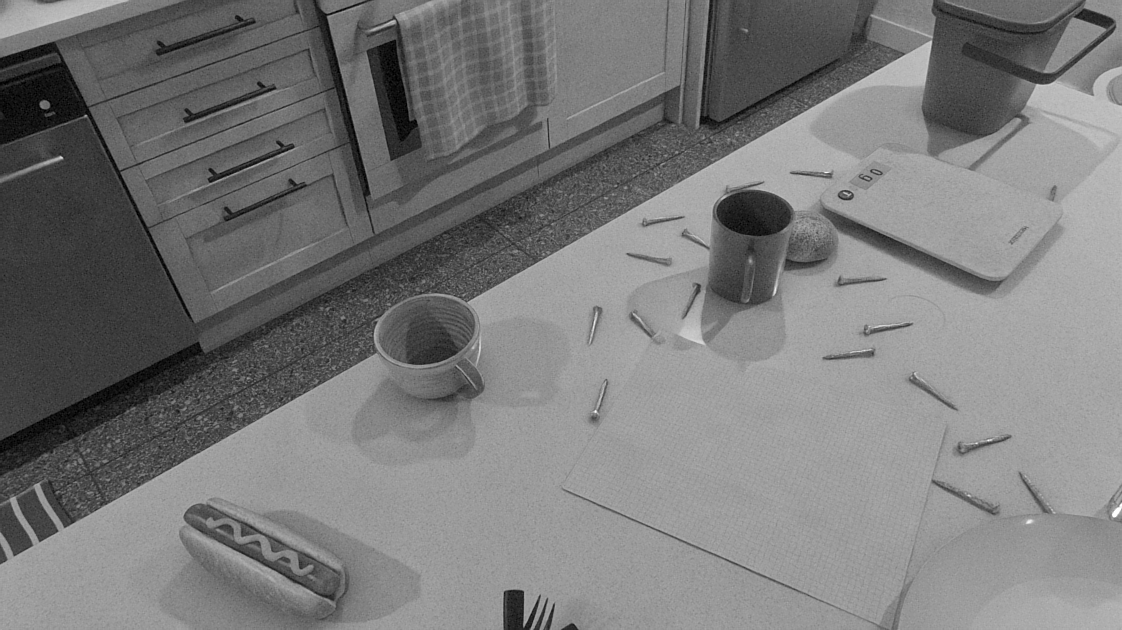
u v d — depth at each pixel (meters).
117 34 1.582
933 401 0.783
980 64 1.028
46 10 1.509
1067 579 0.644
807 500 0.711
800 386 0.803
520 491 0.733
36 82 1.523
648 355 0.840
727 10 2.502
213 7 1.674
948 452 0.742
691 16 2.580
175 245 1.880
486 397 0.812
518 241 2.429
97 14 1.507
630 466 0.744
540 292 0.916
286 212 2.029
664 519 0.704
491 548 0.694
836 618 0.638
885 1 3.086
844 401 0.787
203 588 0.681
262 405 2.024
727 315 0.877
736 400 0.794
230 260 1.999
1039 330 0.842
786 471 0.733
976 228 0.931
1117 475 0.718
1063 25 1.032
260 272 2.062
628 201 2.543
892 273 0.912
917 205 0.966
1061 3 0.994
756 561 0.673
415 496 0.734
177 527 0.723
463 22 1.938
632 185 2.601
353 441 0.781
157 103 1.701
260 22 1.749
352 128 2.043
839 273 0.916
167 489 0.752
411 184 2.222
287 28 1.784
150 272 1.862
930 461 0.734
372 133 2.009
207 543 0.661
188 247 1.903
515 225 2.484
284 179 1.969
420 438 0.780
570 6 2.266
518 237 2.443
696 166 2.658
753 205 0.887
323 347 2.156
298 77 1.867
